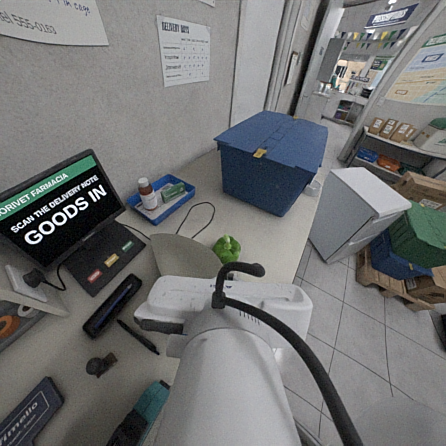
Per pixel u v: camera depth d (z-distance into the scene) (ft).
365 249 4.786
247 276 1.607
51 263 1.230
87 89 1.238
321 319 3.830
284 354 3.343
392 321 3.686
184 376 0.271
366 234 3.796
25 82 0.926
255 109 5.935
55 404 0.871
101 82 1.298
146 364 1.095
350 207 3.807
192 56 1.918
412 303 3.766
